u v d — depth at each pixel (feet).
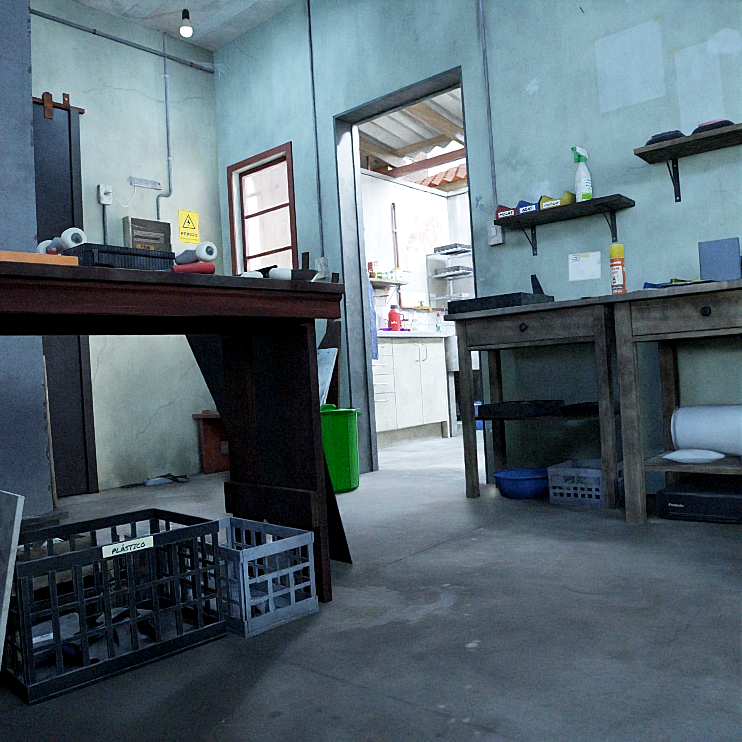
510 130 10.474
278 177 16.648
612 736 3.311
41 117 11.993
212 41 14.816
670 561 6.141
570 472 8.899
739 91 8.331
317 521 5.632
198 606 4.852
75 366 12.307
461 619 5.085
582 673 4.038
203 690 4.125
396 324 19.198
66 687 4.142
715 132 7.960
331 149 12.969
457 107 17.599
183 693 4.094
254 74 14.361
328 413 10.839
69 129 12.408
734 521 7.236
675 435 8.149
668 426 8.772
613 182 9.456
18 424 7.346
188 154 14.665
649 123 9.090
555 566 6.261
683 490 7.734
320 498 5.667
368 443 13.168
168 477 13.257
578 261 9.846
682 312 7.225
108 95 13.262
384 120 18.499
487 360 10.912
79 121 12.518
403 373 17.277
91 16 13.027
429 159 19.149
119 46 13.479
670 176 8.945
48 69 12.338
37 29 12.193
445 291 21.921
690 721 3.382
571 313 8.786
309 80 13.290
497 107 10.604
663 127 8.971
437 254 21.683
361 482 11.949
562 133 9.919
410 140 19.533
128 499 11.530
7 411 7.263
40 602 4.962
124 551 4.466
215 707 3.894
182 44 14.649
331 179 12.998
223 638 4.977
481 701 3.785
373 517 8.962
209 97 15.154
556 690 3.848
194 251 5.935
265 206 16.286
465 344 9.838
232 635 5.029
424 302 21.017
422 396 17.842
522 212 9.770
